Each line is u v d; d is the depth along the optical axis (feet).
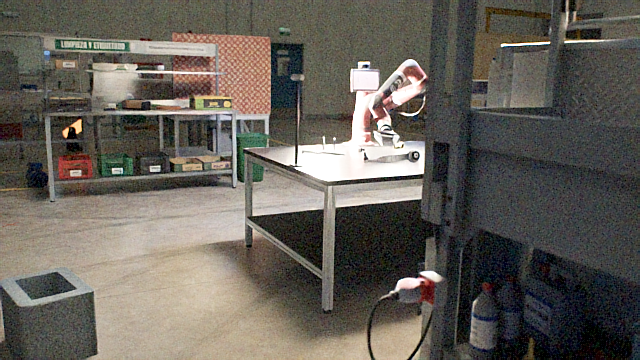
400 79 12.037
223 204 17.207
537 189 4.587
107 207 16.502
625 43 5.709
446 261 5.769
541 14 50.030
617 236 3.957
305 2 50.050
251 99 22.419
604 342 6.010
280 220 12.493
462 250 6.316
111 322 8.885
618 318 6.047
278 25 49.246
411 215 13.198
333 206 9.081
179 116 21.261
